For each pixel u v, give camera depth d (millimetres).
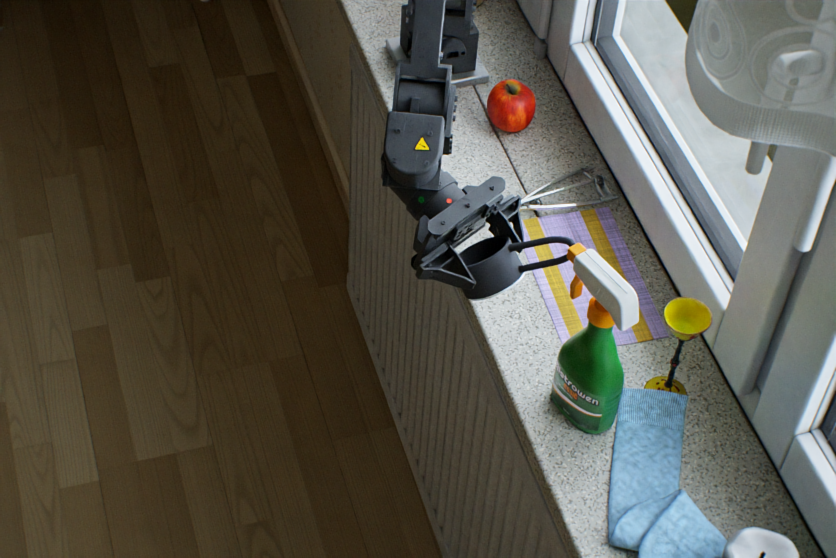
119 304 2795
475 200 1556
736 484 1565
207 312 2793
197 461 2562
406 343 2263
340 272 2879
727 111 1039
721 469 1577
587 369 1535
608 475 1565
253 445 2591
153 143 3100
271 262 2888
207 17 3395
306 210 2990
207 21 3385
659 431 1599
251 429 2614
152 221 2947
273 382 2688
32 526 2458
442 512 2261
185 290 2828
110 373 2683
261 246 2916
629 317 1456
